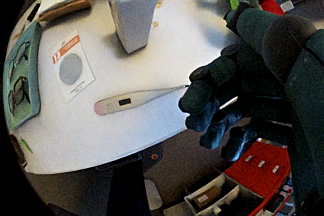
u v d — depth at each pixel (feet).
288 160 1.967
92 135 0.351
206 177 3.836
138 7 0.195
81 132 0.330
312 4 1.005
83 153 0.317
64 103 0.306
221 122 0.237
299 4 1.428
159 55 0.487
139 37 0.345
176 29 0.526
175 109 0.498
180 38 0.530
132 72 0.440
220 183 3.103
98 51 0.385
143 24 0.280
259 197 1.516
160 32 0.494
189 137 3.673
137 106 0.413
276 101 0.188
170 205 3.004
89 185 1.029
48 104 0.258
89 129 0.349
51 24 0.243
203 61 0.569
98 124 0.369
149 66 0.468
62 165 0.238
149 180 2.939
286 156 2.174
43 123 0.226
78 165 0.290
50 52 0.265
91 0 0.306
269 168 2.243
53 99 0.277
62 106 0.300
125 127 0.412
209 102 0.232
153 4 0.213
